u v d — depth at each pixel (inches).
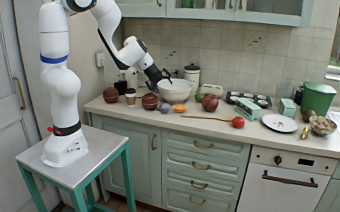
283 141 38.13
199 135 44.87
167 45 63.35
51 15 27.09
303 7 38.12
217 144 44.38
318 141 37.85
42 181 56.60
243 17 42.90
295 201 42.62
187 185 51.50
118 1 50.89
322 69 51.15
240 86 60.63
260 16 41.68
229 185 47.36
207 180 48.88
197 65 62.62
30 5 38.57
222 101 55.22
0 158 43.70
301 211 43.06
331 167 36.93
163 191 55.21
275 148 39.75
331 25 46.82
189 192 52.22
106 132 42.78
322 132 37.89
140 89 62.25
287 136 39.72
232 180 46.47
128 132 51.49
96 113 50.70
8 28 41.10
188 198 53.23
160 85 54.96
